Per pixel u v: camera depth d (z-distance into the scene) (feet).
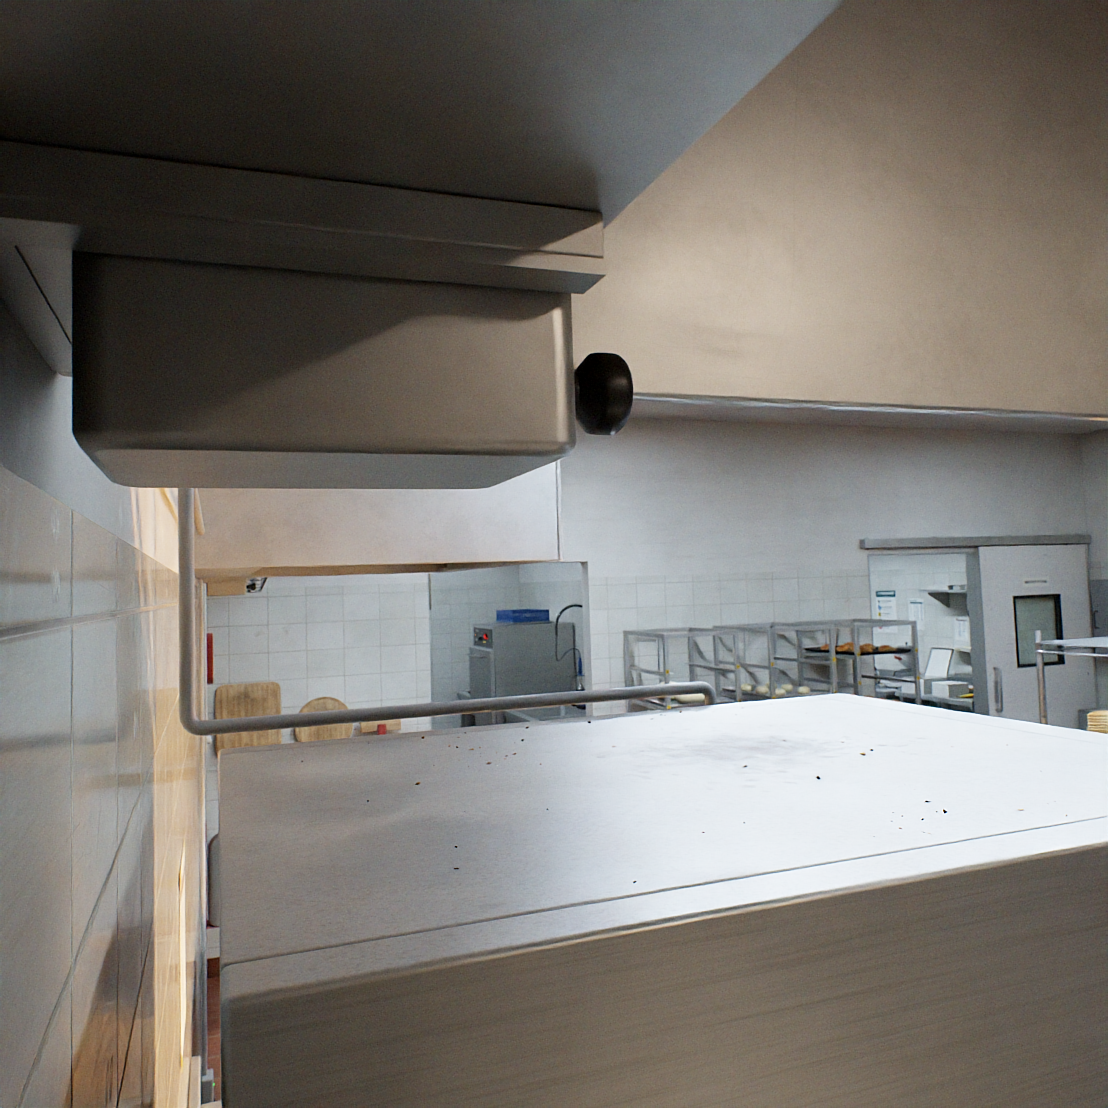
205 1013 10.320
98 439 0.672
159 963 3.270
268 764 2.898
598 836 1.941
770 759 2.700
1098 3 1.987
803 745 2.905
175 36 0.503
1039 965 1.707
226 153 0.638
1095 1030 1.744
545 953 1.376
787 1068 1.506
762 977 1.502
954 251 1.792
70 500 1.357
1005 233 1.843
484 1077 1.331
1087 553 23.926
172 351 0.689
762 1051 1.492
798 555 20.778
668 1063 1.433
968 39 1.845
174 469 0.802
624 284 1.532
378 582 17.411
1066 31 1.946
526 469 0.886
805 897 1.544
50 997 1.160
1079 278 1.907
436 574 31.750
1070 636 23.265
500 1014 1.345
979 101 1.844
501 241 0.726
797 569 20.742
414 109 0.588
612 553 19.161
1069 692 23.119
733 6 0.494
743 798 2.232
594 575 18.983
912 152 1.773
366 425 0.736
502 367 0.781
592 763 2.733
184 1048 5.475
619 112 0.601
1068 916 1.740
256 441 0.709
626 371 0.939
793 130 1.677
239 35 0.504
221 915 1.544
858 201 1.718
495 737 3.267
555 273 0.748
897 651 18.841
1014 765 2.500
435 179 0.690
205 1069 10.277
